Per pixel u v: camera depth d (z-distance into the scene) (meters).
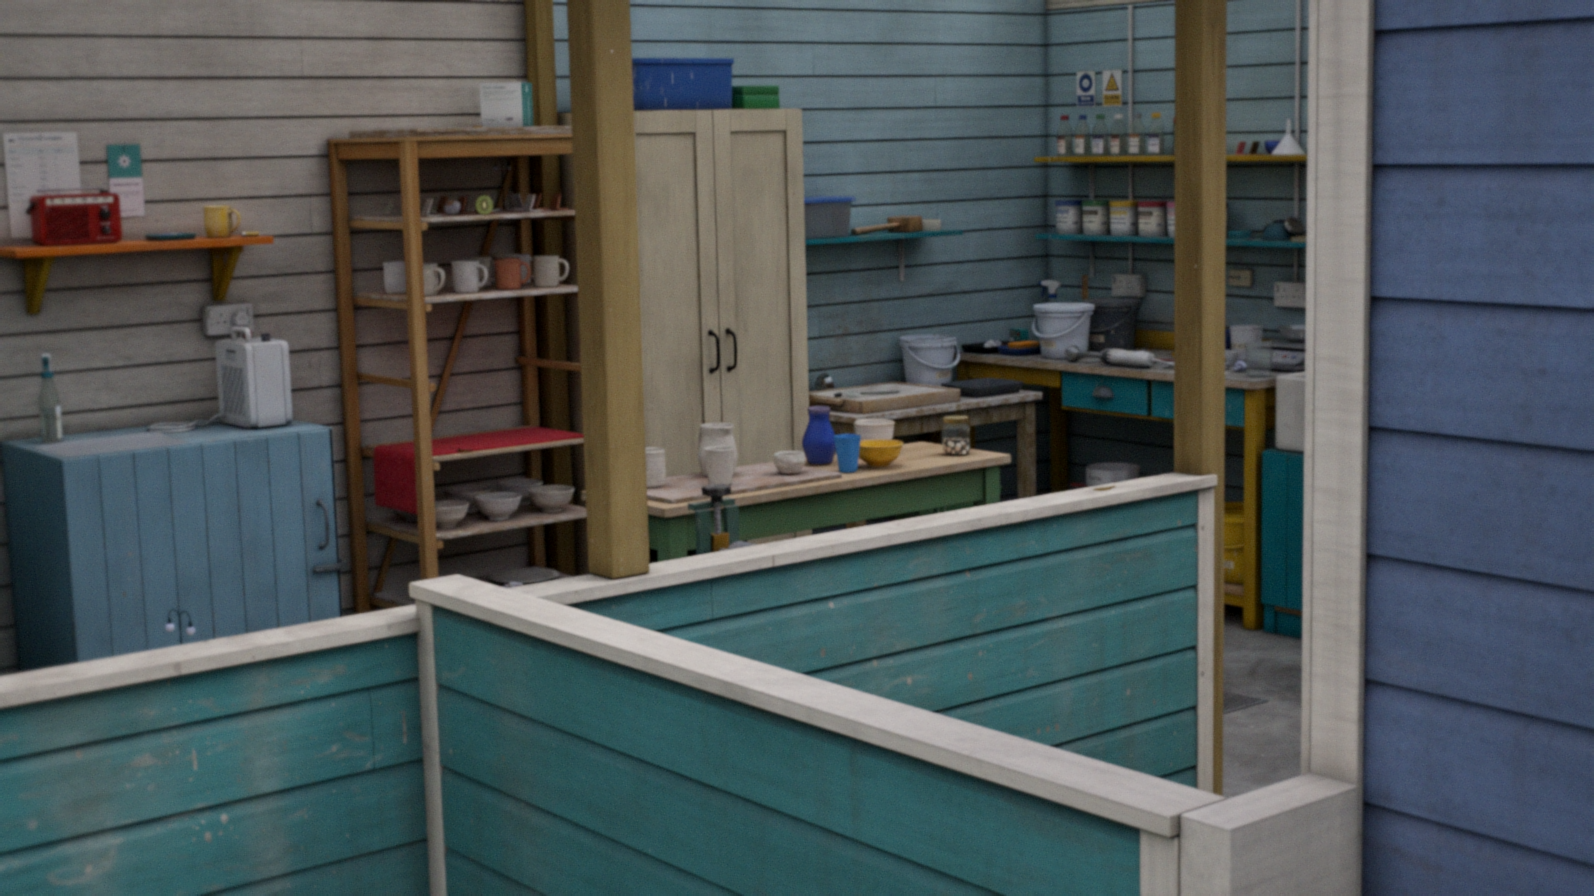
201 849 2.885
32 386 6.148
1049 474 8.803
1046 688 3.894
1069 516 3.882
